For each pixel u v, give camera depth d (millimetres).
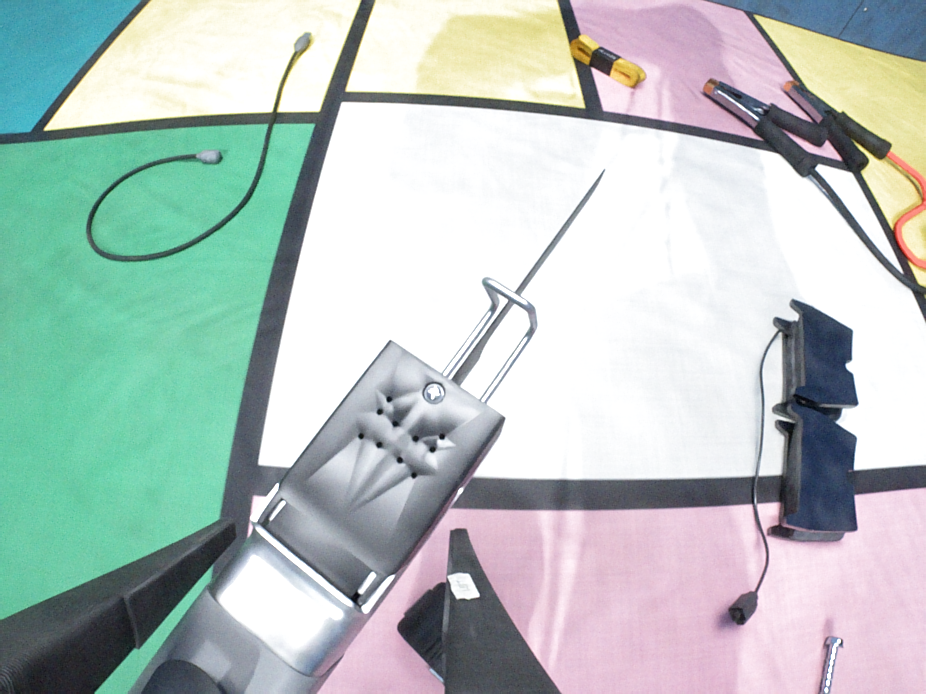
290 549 114
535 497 310
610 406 343
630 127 493
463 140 459
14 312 340
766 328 385
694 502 314
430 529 125
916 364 384
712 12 686
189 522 284
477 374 347
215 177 419
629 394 348
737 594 285
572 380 350
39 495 277
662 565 293
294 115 465
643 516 308
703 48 610
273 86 488
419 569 284
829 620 276
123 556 268
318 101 477
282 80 486
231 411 320
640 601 282
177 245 381
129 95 480
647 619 277
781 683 257
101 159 428
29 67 511
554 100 503
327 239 392
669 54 586
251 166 427
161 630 250
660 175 460
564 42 569
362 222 403
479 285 382
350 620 113
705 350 370
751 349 374
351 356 346
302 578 113
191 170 422
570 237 412
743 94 525
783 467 327
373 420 127
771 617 278
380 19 568
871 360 381
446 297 374
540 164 451
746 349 374
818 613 279
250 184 417
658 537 302
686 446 332
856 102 609
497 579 285
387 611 272
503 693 63
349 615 112
